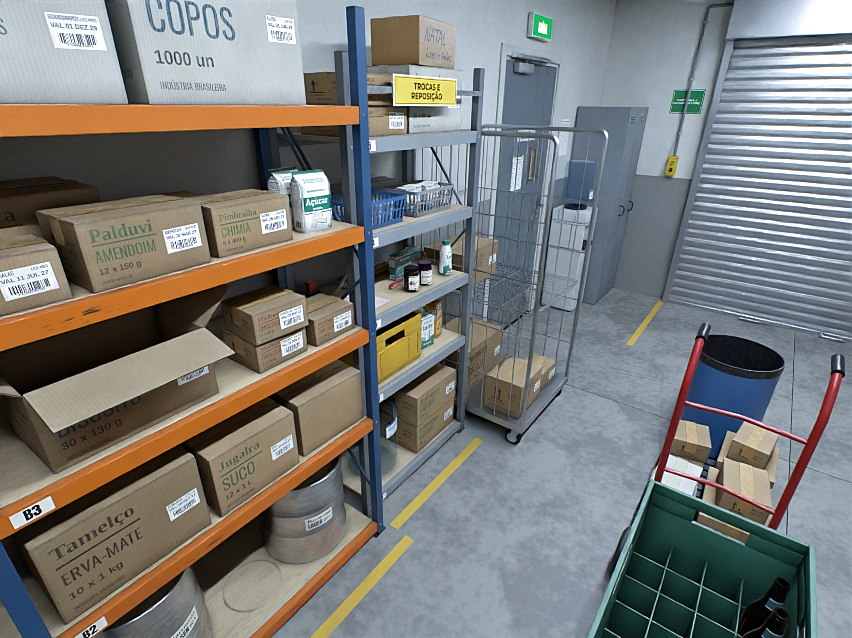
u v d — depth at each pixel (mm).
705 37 3930
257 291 1487
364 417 1878
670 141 4333
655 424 2928
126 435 1131
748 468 2055
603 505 2330
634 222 4757
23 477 1016
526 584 1941
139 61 934
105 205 1065
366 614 1819
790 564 1090
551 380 3065
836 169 3696
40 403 929
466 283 2401
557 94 3711
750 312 4353
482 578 1963
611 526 2215
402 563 2022
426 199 2030
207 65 1038
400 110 1735
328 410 1696
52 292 920
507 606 1855
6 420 1194
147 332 1373
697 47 3984
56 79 847
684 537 1228
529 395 2738
